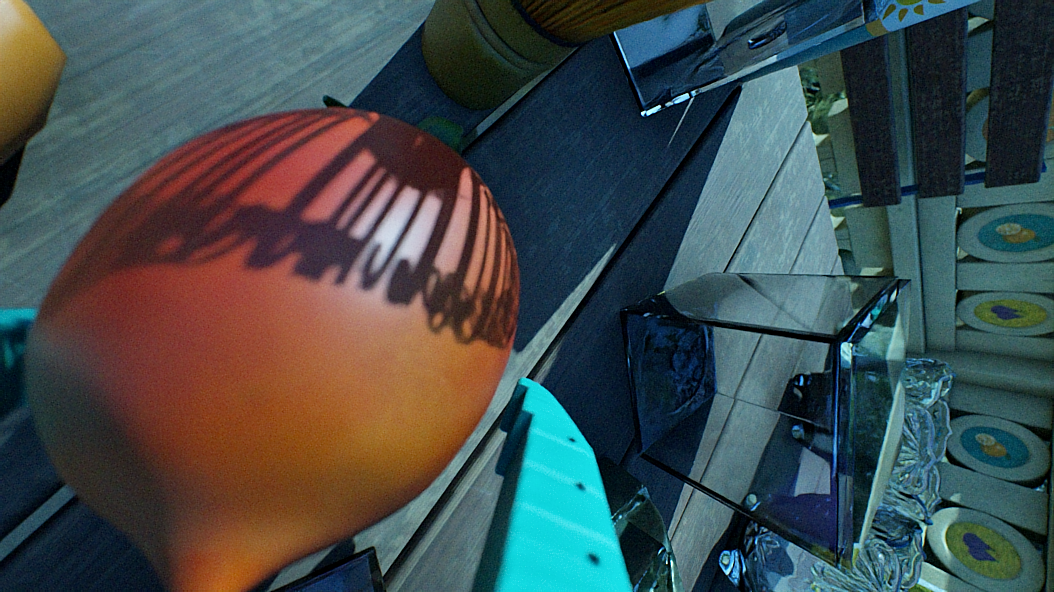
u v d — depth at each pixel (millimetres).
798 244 271
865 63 546
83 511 65
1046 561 708
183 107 69
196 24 70
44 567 63
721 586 232
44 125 55
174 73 68
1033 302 772
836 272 335
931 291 873
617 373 154
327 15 82
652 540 113
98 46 63
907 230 779
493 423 124
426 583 107
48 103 54
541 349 127
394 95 92
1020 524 750
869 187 670
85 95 62
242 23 74
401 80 93
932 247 796
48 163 60
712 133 187
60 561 64
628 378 158
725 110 195
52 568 64
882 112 577
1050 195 629
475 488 115
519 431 59
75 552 65
